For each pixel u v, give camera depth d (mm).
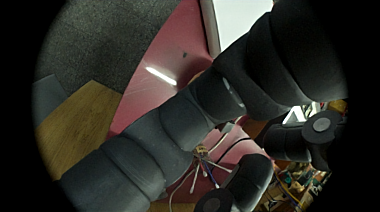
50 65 660
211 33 175
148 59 191
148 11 794
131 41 853
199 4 175
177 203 426
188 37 195
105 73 881
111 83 929
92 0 605
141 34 855
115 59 867
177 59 205
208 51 215
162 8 814
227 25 156
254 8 154
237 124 315
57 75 720
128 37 833
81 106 552
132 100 209
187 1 168
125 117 217
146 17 811
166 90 221
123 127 224
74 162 304
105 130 549
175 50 198
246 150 389
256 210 575
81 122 472
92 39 739
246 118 318
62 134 345
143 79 201
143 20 814
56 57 663
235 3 144
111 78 913
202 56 215
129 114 217
